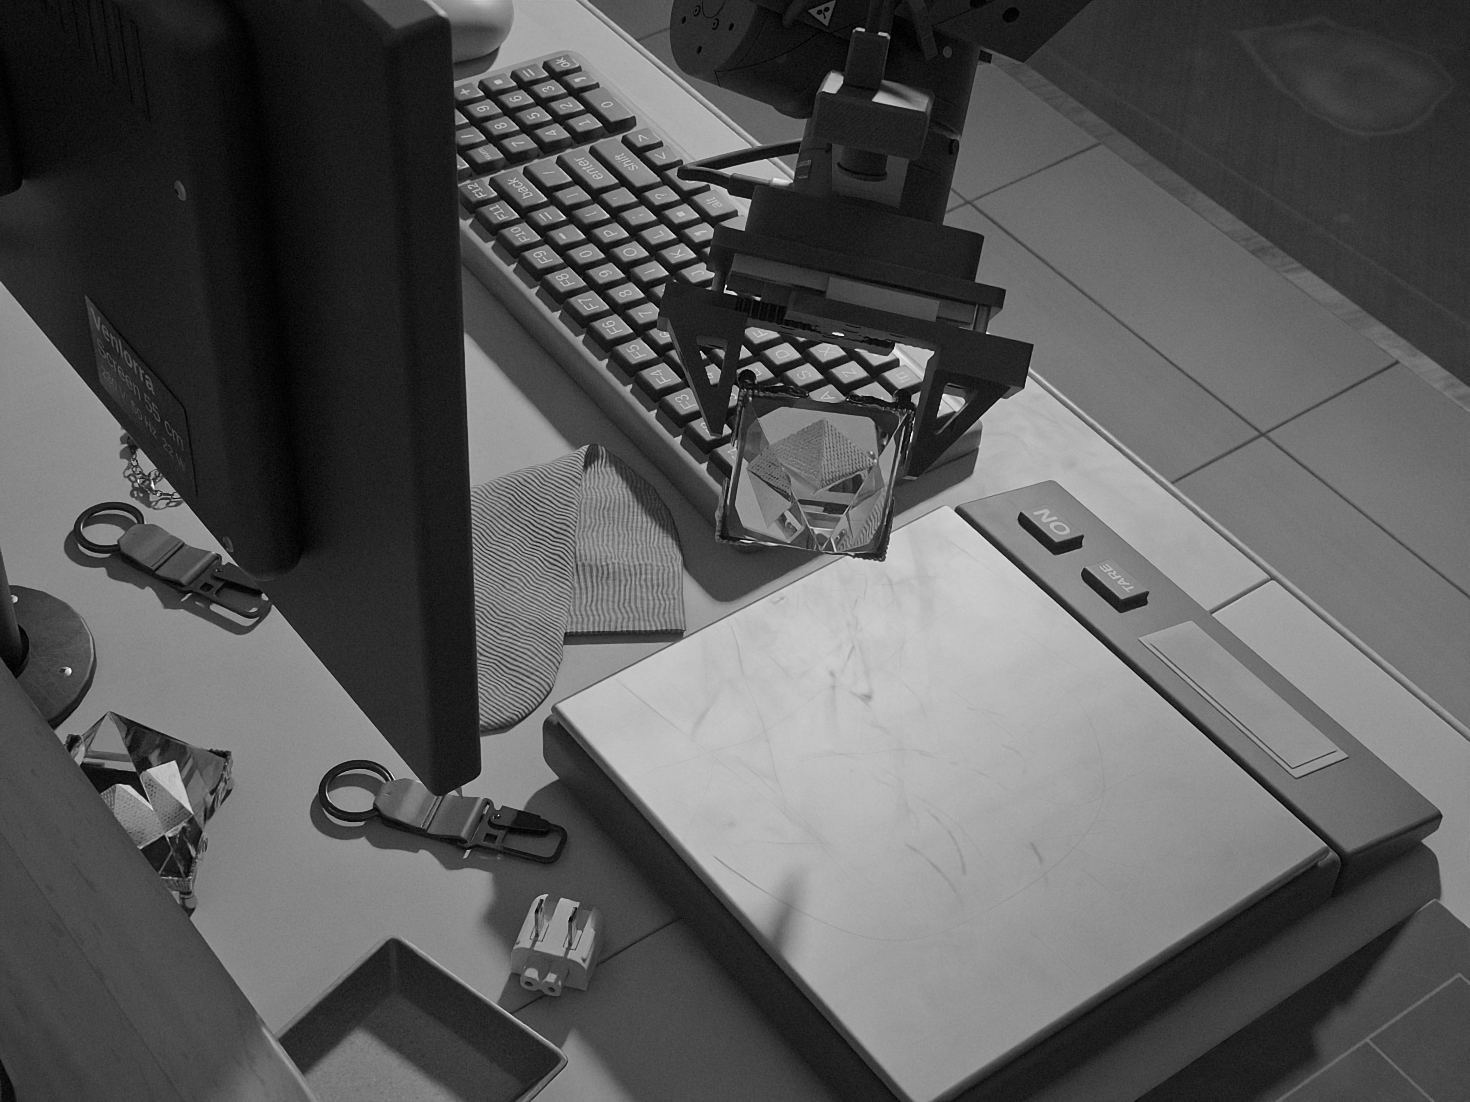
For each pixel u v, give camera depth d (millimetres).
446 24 649
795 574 1095
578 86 1307
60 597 1067
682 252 1213
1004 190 2821
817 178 921
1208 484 2500
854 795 958
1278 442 2547
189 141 727
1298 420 2572
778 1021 919
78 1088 687
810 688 996
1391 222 2811
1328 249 2772
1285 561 2429
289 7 682
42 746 770
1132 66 3003
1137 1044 933
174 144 735
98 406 1151
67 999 707
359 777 1006
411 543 770
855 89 820
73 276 869
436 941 952
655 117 1326
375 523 788
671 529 1107
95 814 753
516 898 967
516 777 1009
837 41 894
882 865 936
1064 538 1077
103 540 1092
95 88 772
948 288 906
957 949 910
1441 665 2342
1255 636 1081
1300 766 996
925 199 921
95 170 804
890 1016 889
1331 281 2733
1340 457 2536
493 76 1307
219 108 718
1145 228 2784
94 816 752
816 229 909
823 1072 905
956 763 972
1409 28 3085
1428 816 992
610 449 1146
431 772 842
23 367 1167
